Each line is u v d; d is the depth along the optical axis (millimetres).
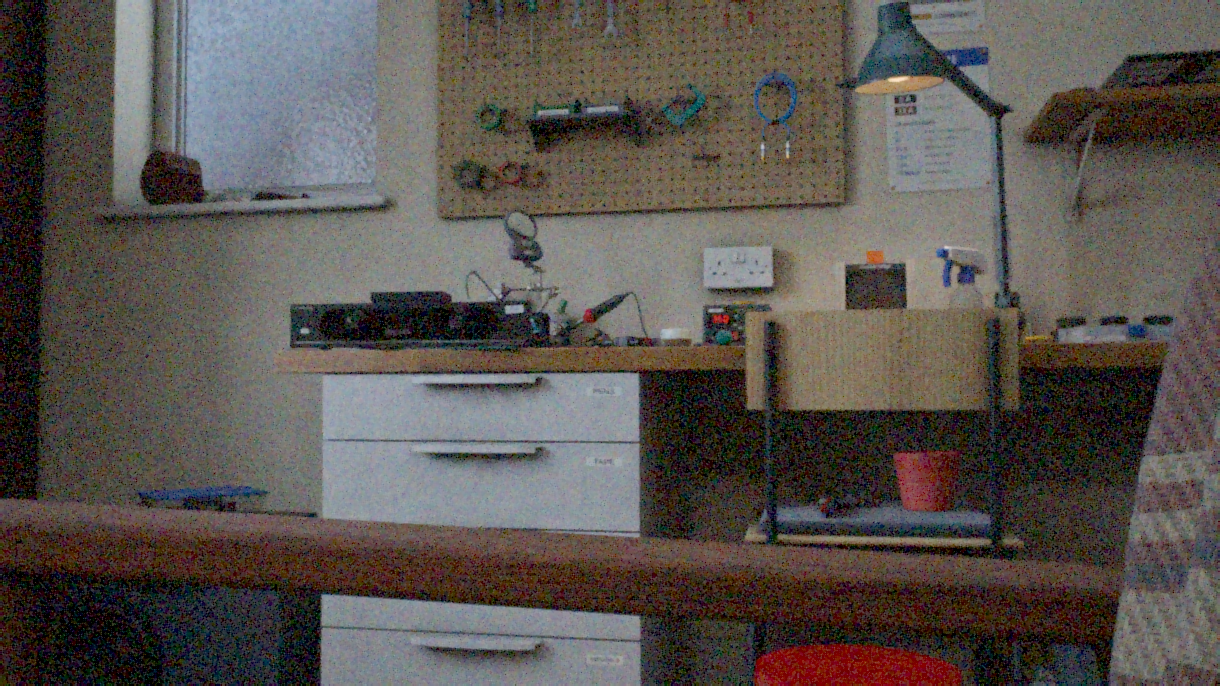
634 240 2438
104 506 648
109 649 2033
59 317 2738
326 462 1892
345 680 1867
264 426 2607
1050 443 2236
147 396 2676
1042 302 2252
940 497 1800
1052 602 514
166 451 2658
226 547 573
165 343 2672
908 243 2313
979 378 1622
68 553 585
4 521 593
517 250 2266
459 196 2505
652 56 2424
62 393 2726
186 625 1967
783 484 2345
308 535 573
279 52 2853
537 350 1815
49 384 2735
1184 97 1917
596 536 606
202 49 2901
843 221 2344
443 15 2538
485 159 2496
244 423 2618
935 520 1694
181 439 2651
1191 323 478
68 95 2761
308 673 2034
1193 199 2200
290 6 2852
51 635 627
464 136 2509
